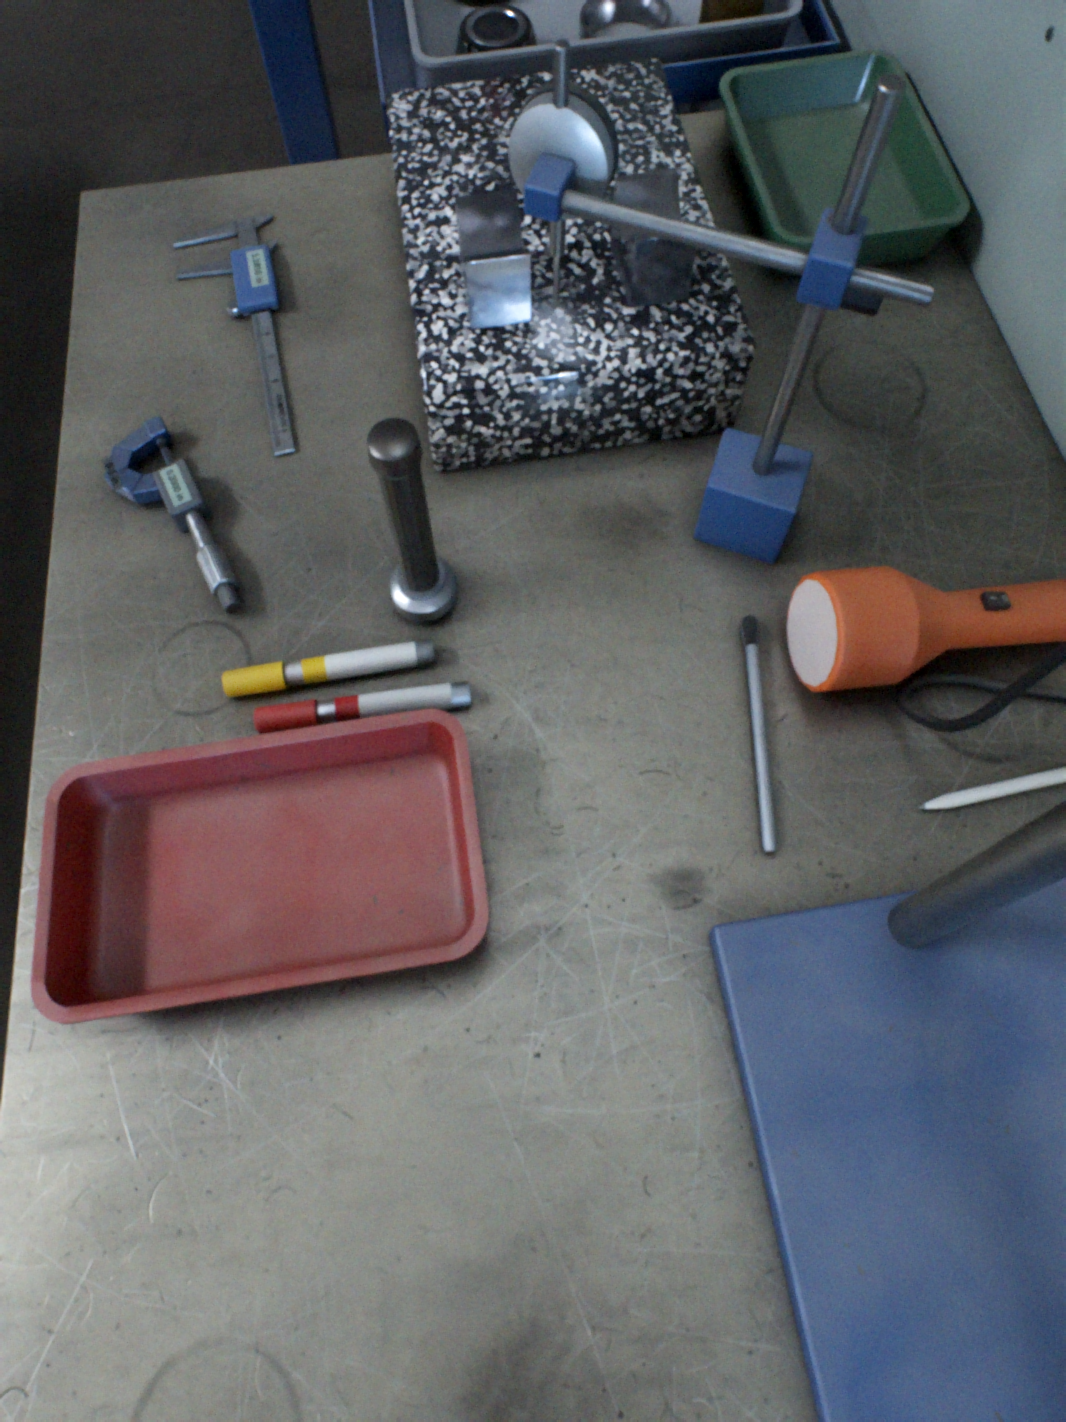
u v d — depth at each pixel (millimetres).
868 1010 455
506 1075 462
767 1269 424
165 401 655
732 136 729
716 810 517
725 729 538
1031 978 460
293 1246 433
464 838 478
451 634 569
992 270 666
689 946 486
